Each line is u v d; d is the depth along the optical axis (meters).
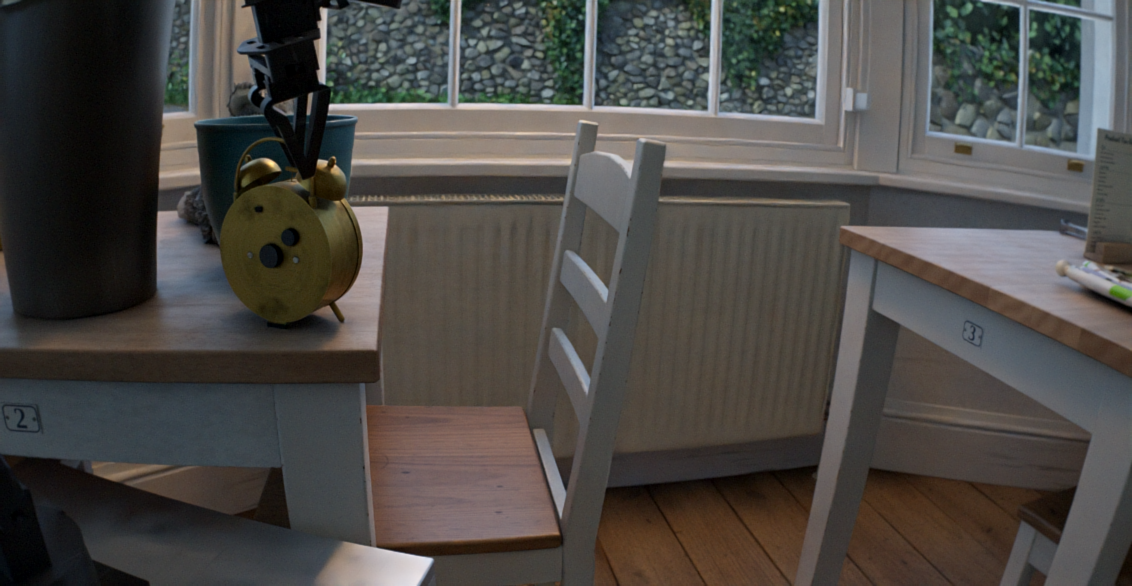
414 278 1.584
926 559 1.519
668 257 1.668
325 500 0.649
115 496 0.631
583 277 1.026
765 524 1.708
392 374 1.618
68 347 0.563
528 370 1.675
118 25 0.571
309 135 0.587
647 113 1.743
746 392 1.780
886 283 1.144
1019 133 1.670
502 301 1.622
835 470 1.273
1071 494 0.895
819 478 1.328
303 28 0.574
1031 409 1.756
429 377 1.635
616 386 0.848
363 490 0.653
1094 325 0.703
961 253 1.061
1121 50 1.485
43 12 0.533
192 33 1.436
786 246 1.710
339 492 0.649
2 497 0.356
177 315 0.665
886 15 1.719
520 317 1.638
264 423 0.630
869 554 1.555
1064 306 0.779
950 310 0.982
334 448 0.639
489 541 0.862
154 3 0.599
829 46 1.779
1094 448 0.684
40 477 0.638
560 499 1.000
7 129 0.572
